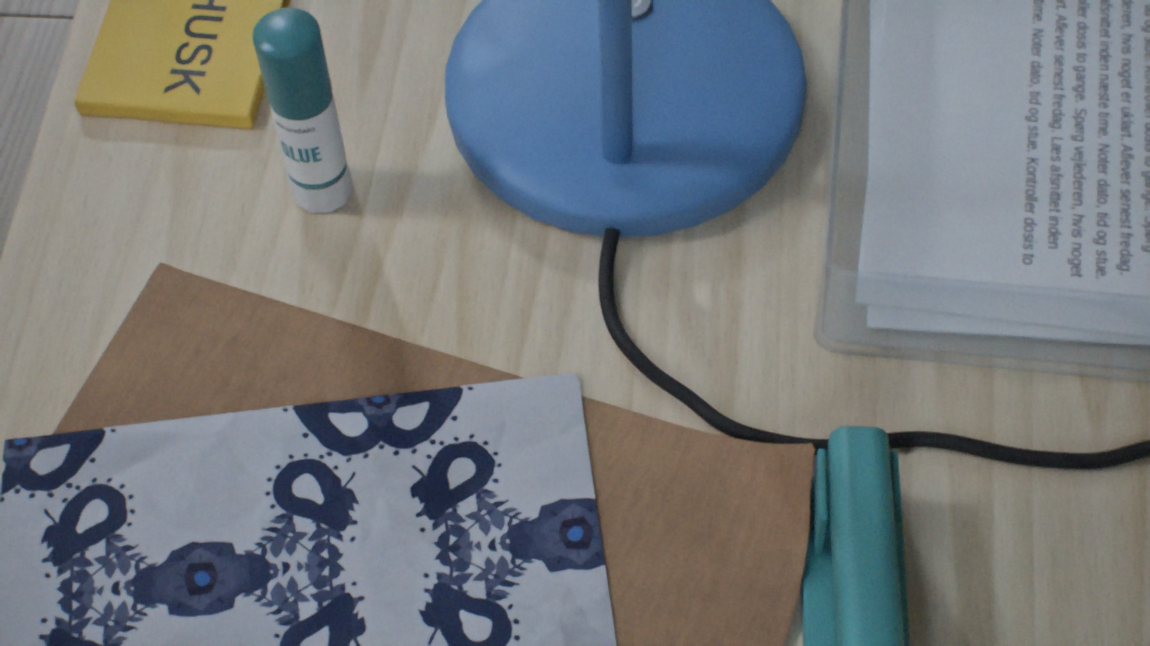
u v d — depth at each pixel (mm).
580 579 660
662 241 745
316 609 656
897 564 611
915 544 668
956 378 706
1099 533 669
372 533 672
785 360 712
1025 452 681
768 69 766
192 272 741
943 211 740
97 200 762
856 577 603
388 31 810
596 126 751
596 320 724
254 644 649
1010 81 776
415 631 651
